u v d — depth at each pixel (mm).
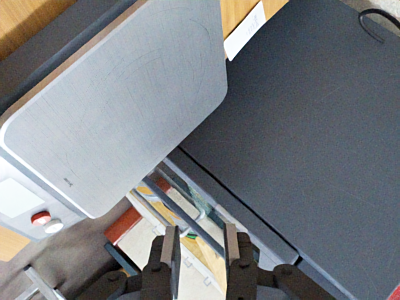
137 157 421
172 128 437
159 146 441
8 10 271
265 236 552
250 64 652
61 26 287
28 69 276
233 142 606
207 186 585
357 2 700
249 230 557
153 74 349
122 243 2780
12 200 353
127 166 418
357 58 639
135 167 432
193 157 603
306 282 188
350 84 623
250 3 489
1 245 432
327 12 675
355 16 667
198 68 398
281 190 573
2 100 270
